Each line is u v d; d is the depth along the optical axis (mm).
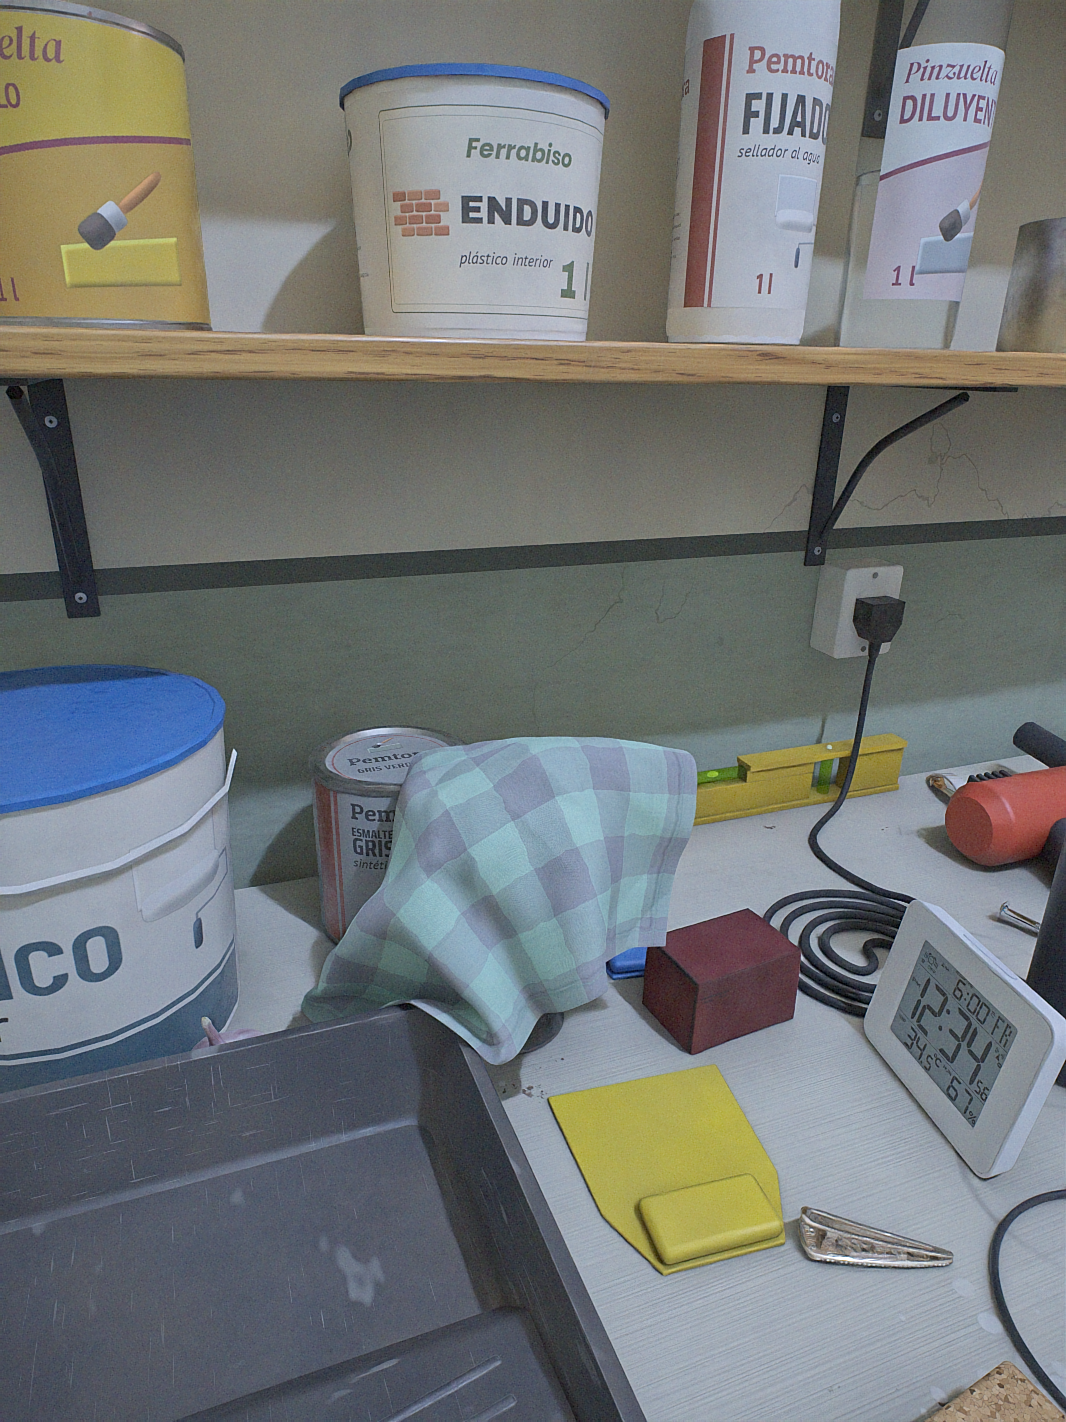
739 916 565
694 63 526
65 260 404
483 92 426
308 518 629
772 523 765
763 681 821
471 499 665
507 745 483
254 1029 485
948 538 838
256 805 691
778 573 785
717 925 555
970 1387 330
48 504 567
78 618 600
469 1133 421
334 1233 410
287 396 597
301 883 685
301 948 611
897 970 519
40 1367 354
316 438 613
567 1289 323
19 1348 361
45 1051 448
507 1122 393
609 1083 502
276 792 693
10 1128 401
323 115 548
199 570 616
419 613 683
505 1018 433
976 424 803
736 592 777
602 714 773
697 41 522
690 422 705
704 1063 518
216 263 556
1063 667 956
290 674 664
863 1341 373
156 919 458
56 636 599
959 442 803
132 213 410
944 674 898
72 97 385
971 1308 387
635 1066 515
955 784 817
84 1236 407
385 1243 406
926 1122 481
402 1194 430
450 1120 448
